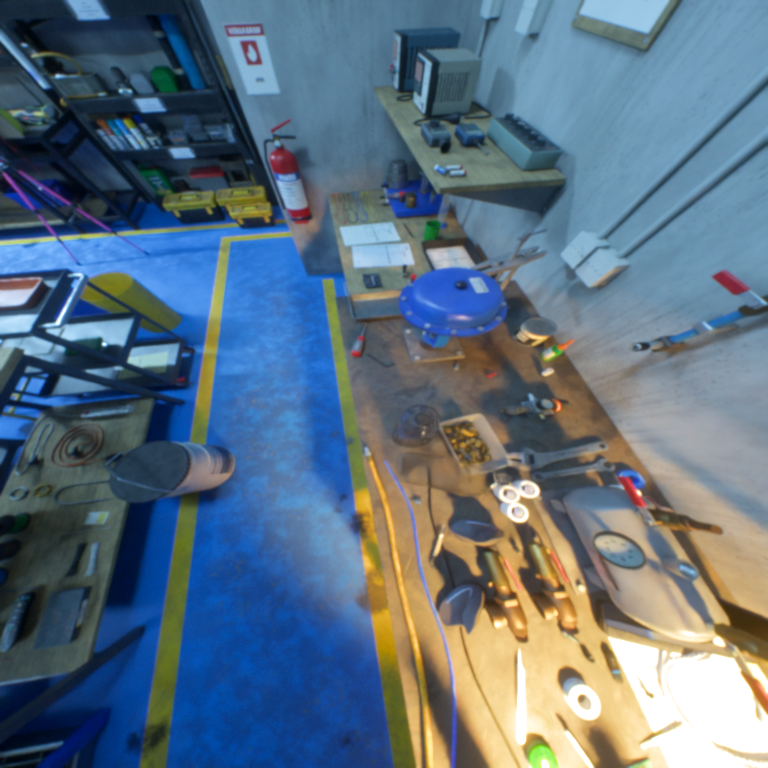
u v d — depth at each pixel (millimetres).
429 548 581
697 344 521
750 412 468
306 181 1488
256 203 2536
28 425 1583
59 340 993
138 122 2126
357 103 1189
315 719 987
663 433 614
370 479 655
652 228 541
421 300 567
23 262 2357
